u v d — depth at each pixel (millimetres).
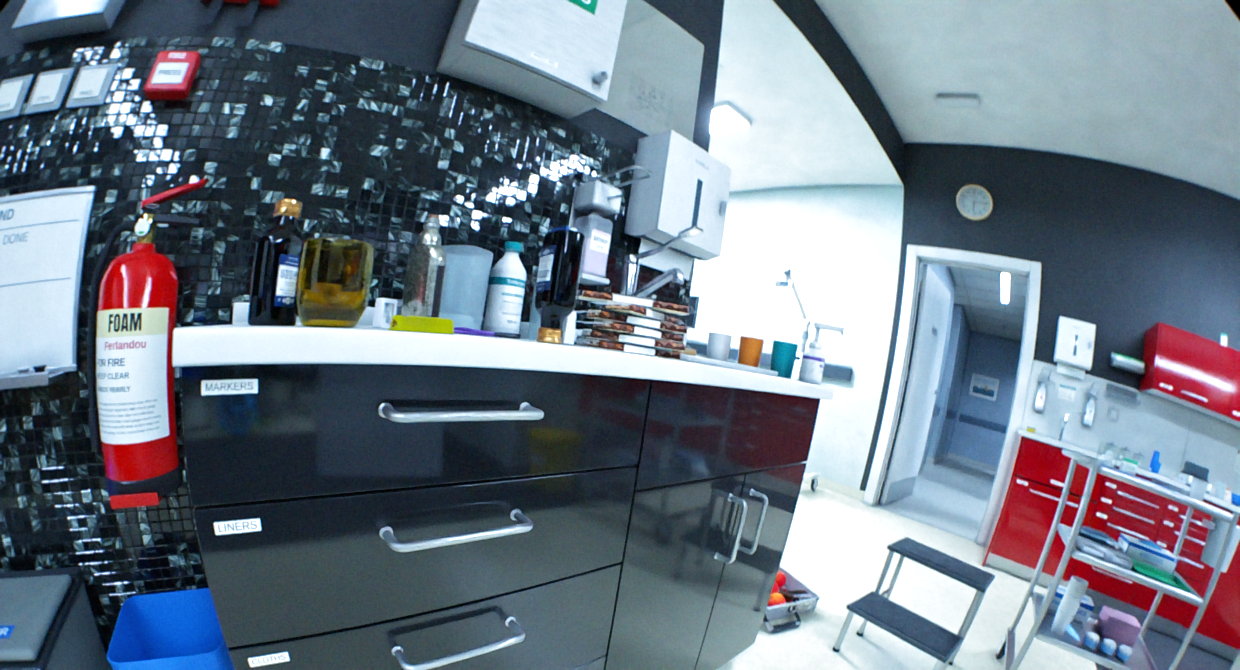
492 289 839
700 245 1157
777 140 2654
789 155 2848
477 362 416
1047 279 2022
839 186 3128
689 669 979
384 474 410
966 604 1703
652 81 1014
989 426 6931
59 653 274
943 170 2434
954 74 1550
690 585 858
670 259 1211
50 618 277
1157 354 1304
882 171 2622
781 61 1698
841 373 3334
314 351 309
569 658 675
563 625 644
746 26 1468
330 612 397
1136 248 1409
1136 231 1372
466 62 640
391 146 677
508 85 744
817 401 1042
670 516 746
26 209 197
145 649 507
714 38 1103
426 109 689
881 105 2186
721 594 964
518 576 561
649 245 1142
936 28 1244
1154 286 1361
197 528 286
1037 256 2044
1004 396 6650
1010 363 6482
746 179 3535
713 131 2674
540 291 512
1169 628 1140
